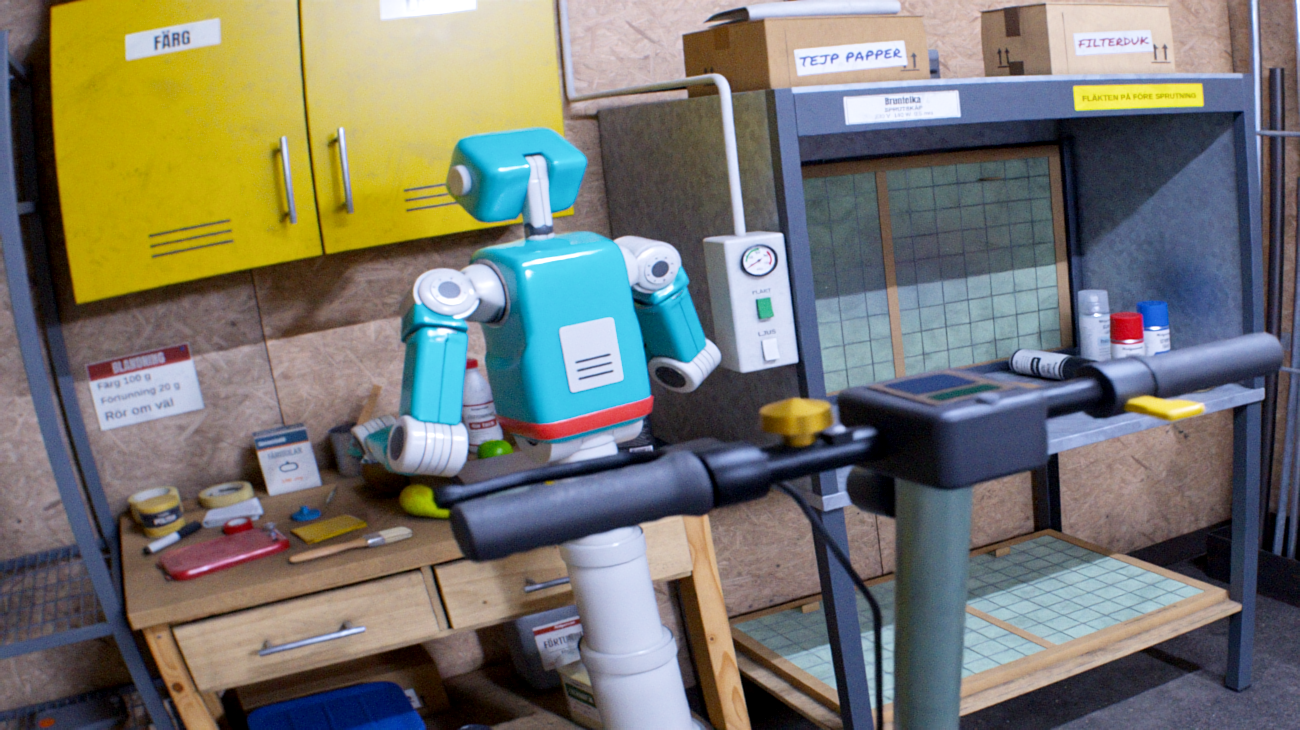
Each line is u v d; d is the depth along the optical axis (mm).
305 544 1773
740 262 1814
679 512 564
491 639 2474
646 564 1722
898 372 2640
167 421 1987
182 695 1581
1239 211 2381
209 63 1617
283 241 1782
